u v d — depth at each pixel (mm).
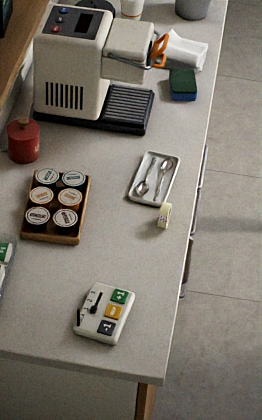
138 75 2089
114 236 1973
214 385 2770
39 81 2133
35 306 1823
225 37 4091
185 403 2717
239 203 3342
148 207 2042
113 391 1787
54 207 2014
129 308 1812
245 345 2887
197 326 2930
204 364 2825
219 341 2893
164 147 2187
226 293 3036
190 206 2053
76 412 1868
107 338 1753
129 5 2502
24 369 1783
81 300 1842
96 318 1783
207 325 2936
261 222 3281
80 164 2126
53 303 1832
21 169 2102
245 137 3607
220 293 3035
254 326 2944
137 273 1904
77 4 2227
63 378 1782
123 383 1760
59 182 2071
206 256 3148
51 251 1930
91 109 2169
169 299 1860
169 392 2742
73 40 2047
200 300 3008
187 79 2331
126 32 2105
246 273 3105
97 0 2245
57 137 2188
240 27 4159
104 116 2202
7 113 2209
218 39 2524
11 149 2091
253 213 3311
